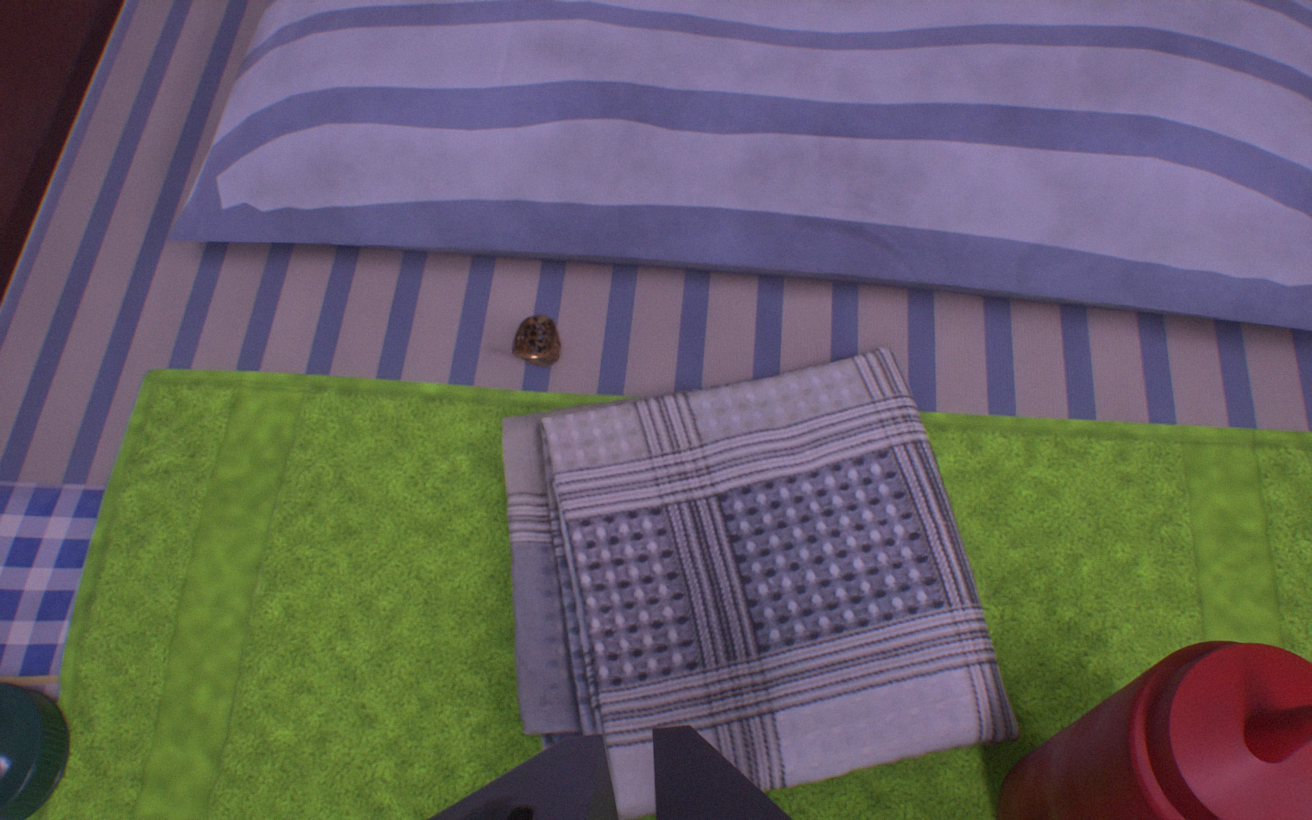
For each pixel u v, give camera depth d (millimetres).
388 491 495
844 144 454
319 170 490
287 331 542
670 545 457
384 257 557
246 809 440
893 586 436
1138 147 438
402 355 531
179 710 459
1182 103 440
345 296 548
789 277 521
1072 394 496
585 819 98
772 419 476
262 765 447
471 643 463
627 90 466
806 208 467
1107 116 440
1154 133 437
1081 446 481
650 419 482
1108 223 446
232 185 504
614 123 465
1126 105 441
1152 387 495
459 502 490
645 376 516
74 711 462
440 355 530
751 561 449
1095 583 453
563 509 460
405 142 481
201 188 510
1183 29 453
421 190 490
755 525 457
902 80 457
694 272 539
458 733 447
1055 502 470
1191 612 445
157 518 498
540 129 471
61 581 493
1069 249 457
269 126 494
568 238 497
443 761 443
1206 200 437
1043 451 481
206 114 608
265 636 471
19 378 543
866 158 453
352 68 489
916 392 502
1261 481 467
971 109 448
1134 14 456
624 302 535
